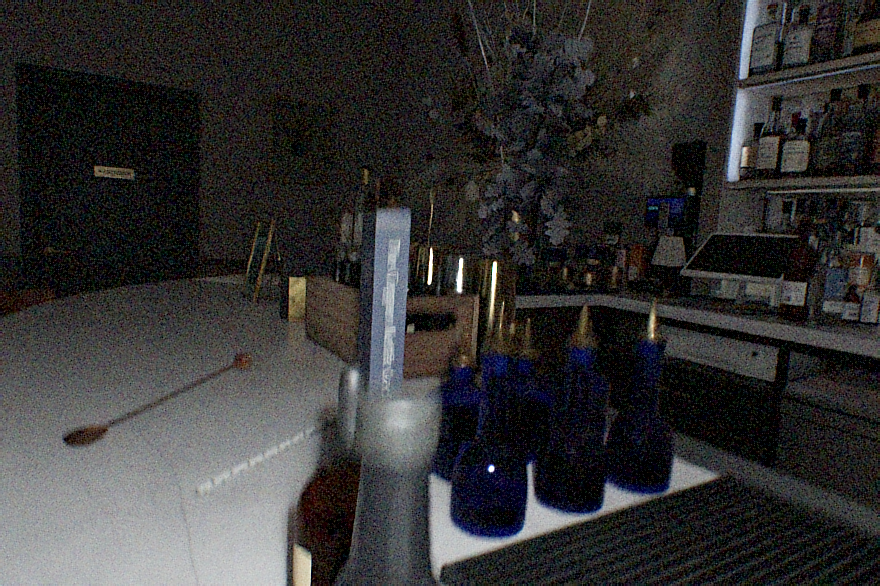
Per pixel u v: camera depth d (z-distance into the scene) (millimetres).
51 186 3720
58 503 404
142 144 3976
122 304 1269
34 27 3508
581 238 3132
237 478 458
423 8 4563
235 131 4204
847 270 1555
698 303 1879
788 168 1930
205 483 446
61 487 427
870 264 1786
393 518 130
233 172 4234
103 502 408
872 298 1604
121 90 3790
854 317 1648
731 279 1853
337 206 4700
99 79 3706
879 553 393
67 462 469
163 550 355
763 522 419
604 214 2990
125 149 3926
